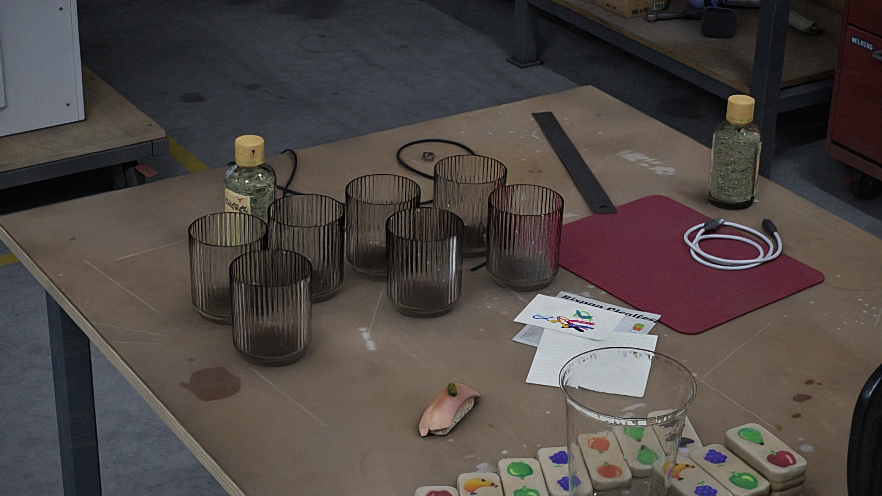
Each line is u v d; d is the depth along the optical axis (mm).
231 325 1832
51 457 3009
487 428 1664
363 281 1930
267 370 1751
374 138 2298
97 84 4140
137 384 1743
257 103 4516
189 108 4473
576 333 1832
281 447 1624
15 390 3205
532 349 1804
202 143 4269
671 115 4521
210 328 1825
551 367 1769
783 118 4525
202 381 1728
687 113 4537
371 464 1603
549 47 4964
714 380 1757
